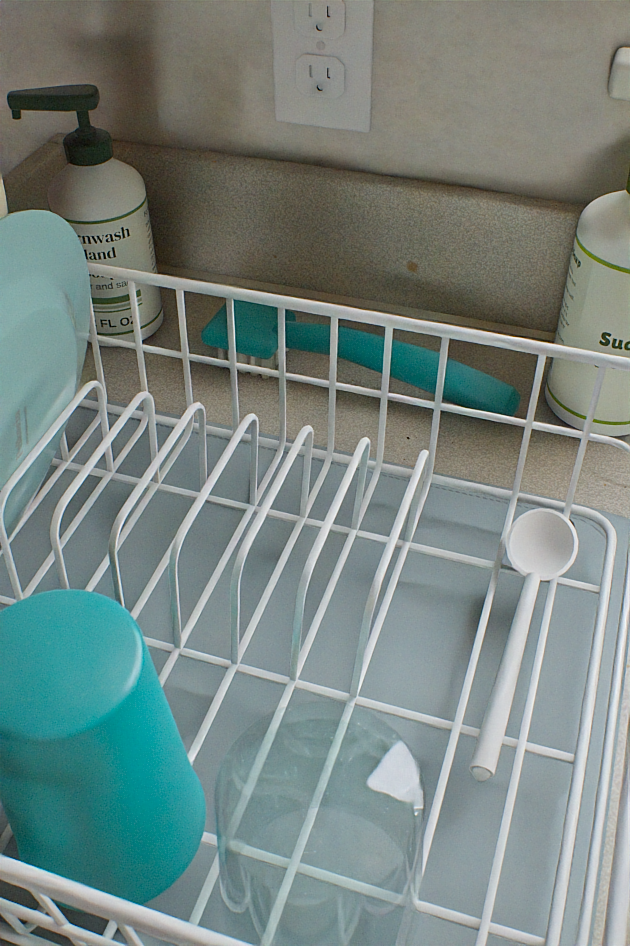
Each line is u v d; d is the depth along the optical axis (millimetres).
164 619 497
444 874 397
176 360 667
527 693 461
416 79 606
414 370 604
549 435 604
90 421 613
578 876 395
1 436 411
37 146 738
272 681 447
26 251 396
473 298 680
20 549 534
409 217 653
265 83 641
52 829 323
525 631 440
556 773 430
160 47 647
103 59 667
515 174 628
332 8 584
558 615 496
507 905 386
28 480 460
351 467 438
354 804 421
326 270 705
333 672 472
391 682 467
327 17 589
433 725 428
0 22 672
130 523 516
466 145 625
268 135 667
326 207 669
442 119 618
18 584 467
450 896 390
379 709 433
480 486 532
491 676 469
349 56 605
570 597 504
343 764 435
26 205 672
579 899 387
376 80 615
